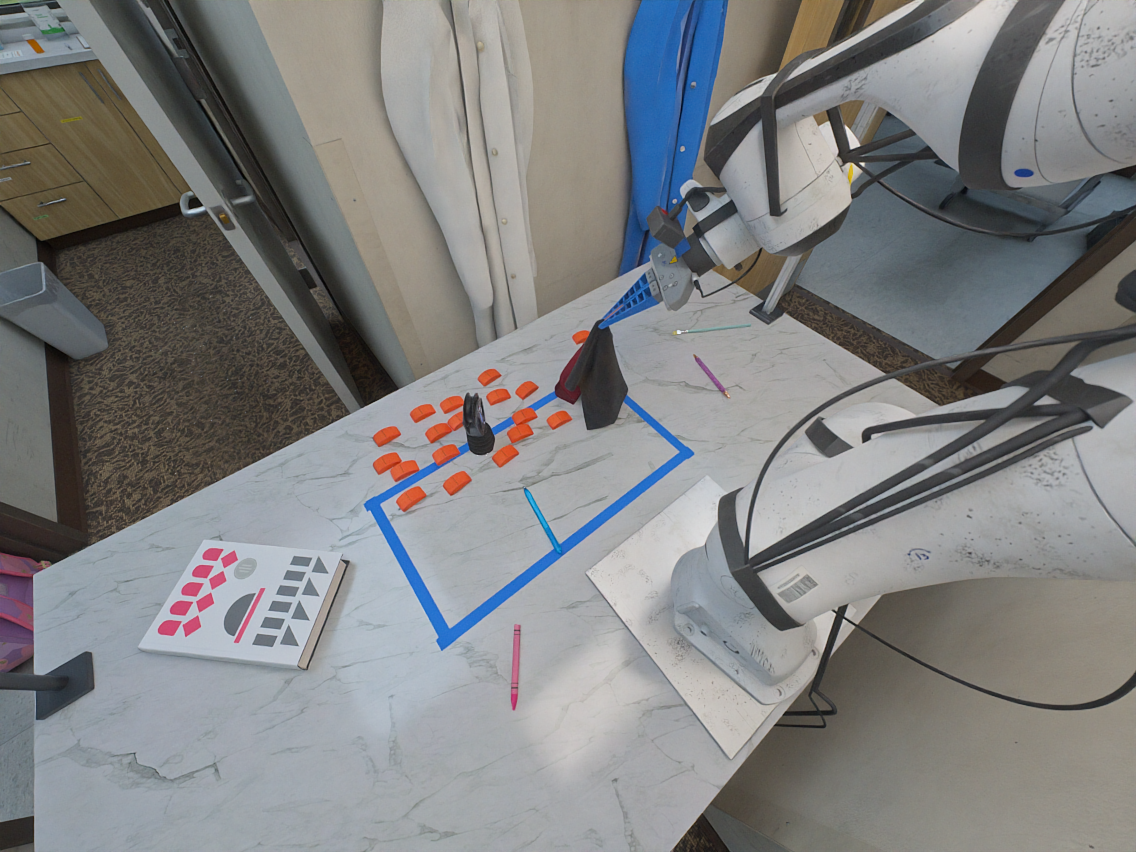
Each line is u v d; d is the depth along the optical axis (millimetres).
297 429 1867
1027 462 211
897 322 2204
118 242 2776
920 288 2362
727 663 593
